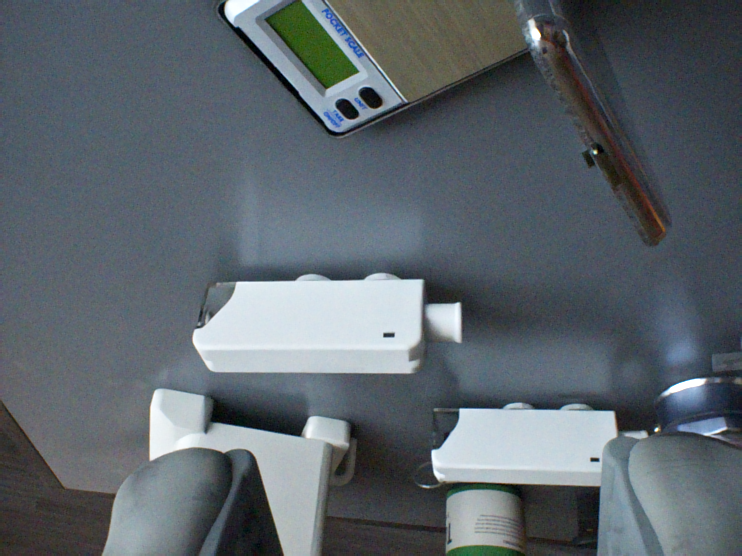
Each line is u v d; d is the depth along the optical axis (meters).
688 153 0.305
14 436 0.614
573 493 0.615
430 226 0.355
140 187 0.349
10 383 0.533
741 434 0.418
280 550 0.079
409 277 0.390
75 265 0.406
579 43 0.148
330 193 0.342
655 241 0.184
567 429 0.475
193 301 0.426
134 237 0.381
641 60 0.270
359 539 3.622
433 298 0.404
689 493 0.061
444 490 0.633
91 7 0.271
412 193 0.338
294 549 0.483
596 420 0.476
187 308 0.432
